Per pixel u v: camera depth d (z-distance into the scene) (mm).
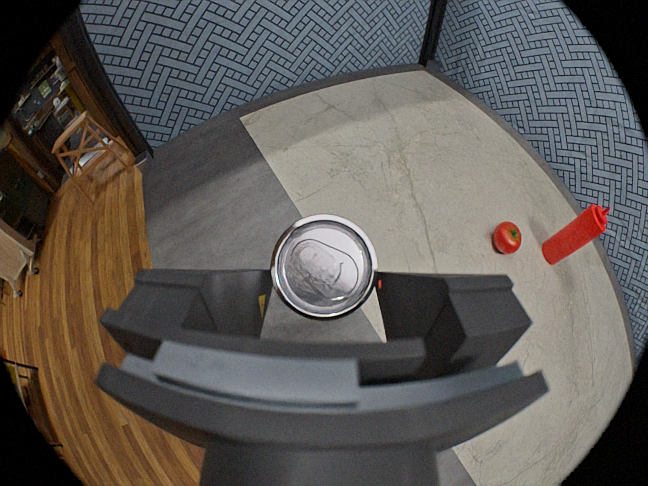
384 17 467
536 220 381
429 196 403
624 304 259
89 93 1147
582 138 312
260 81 513
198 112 491
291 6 360
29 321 850
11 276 811
